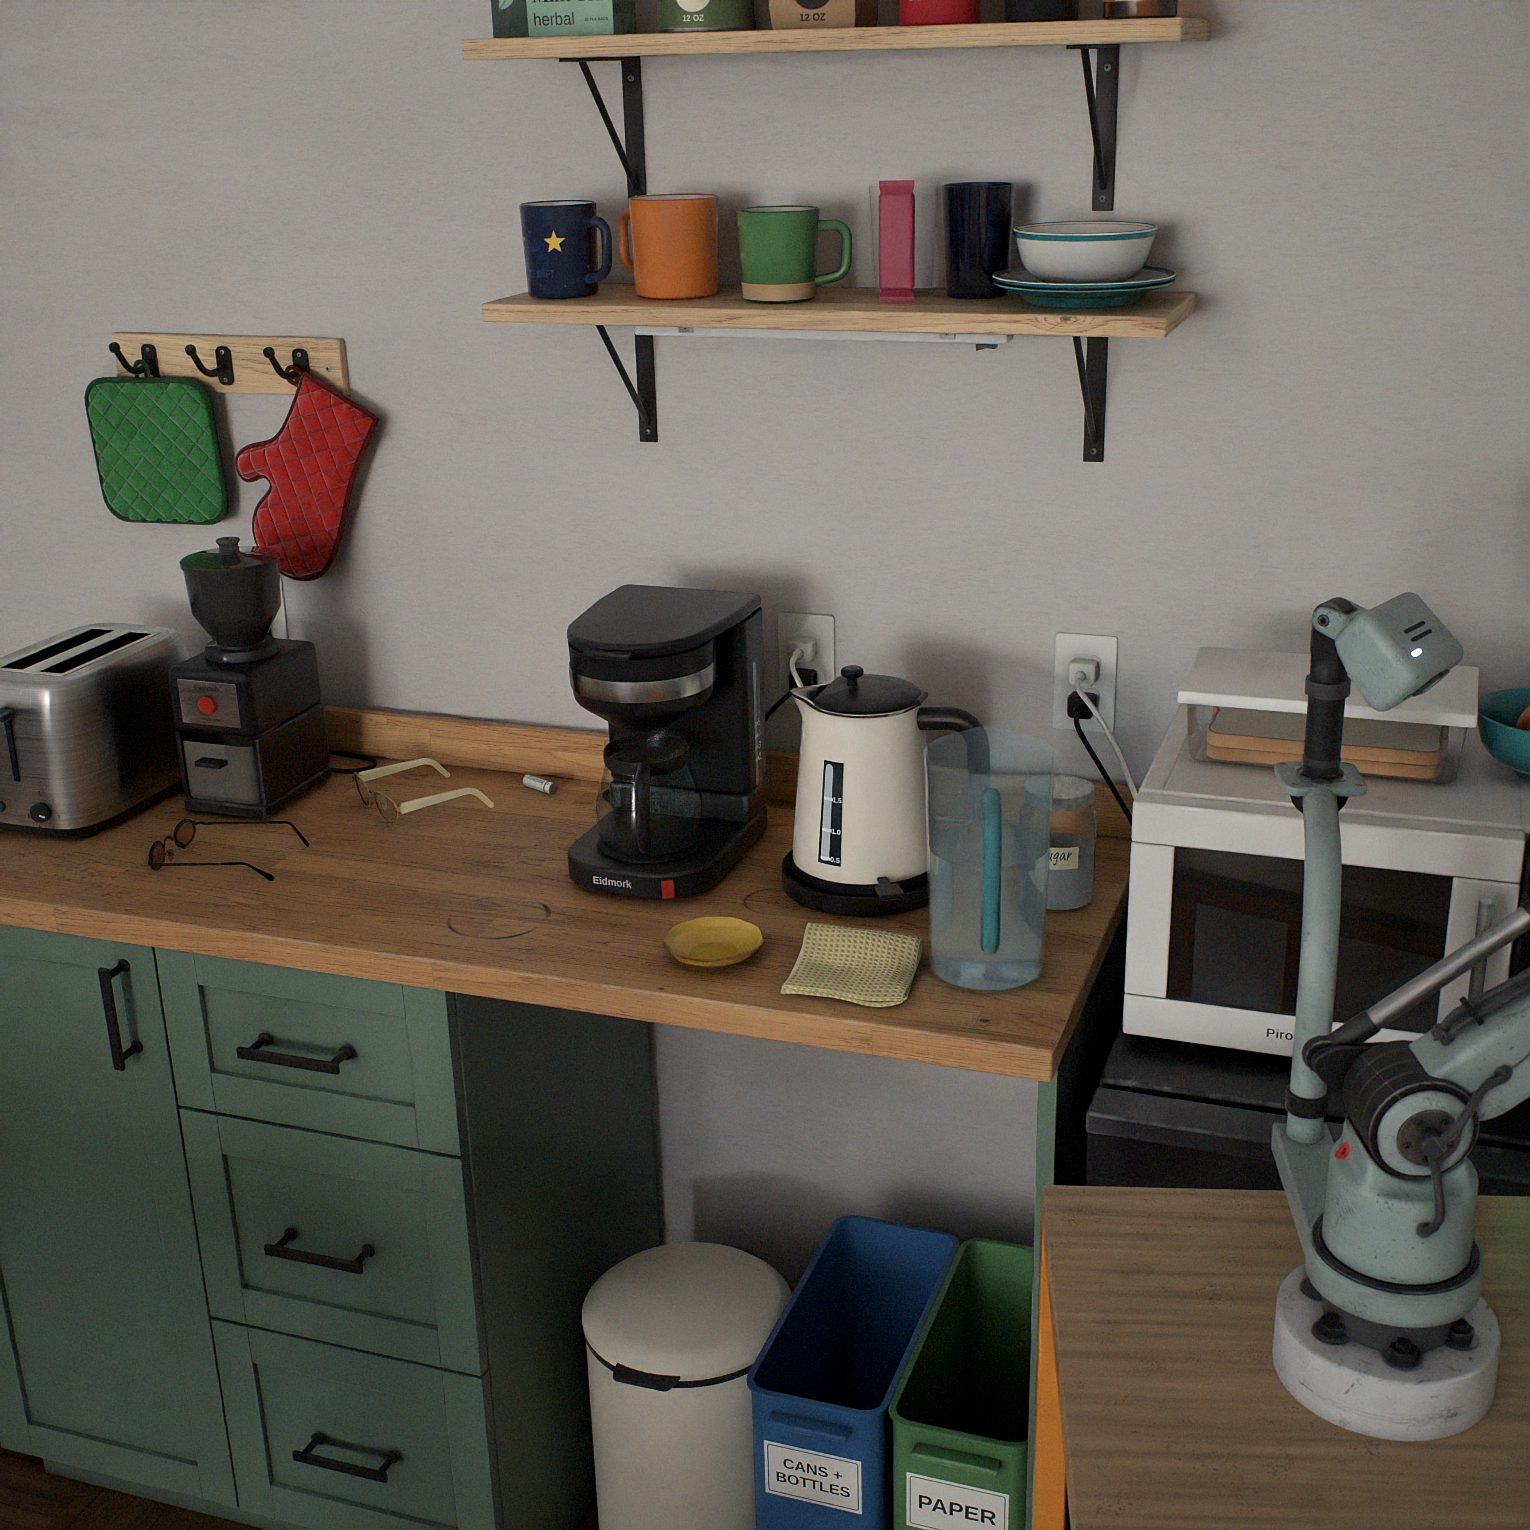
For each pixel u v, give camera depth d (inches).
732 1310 86.43
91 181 92.51
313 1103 80.88
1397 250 73.88
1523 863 65.42
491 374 88.81
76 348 96.12
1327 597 79.32
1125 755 84.69
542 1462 90.09
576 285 79.61
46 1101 86.78
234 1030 81.39
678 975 73.02
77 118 91.58
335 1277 84.41
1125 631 82.75
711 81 80.63
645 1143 98.64
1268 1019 69.38
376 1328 84.20
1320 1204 52.17
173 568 98.77
